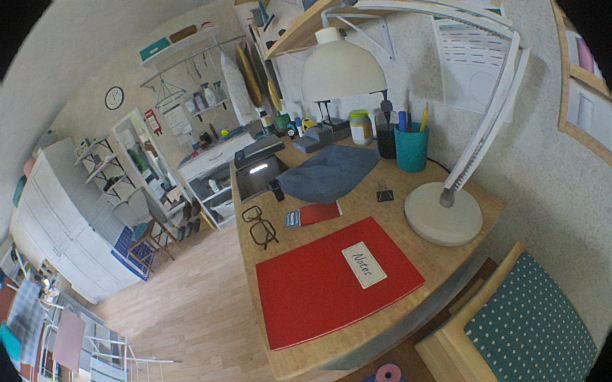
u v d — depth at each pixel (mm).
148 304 1373
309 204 394
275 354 186
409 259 234
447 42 184
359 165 459
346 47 183
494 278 154
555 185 110
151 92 1199
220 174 1846
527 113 122
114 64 793
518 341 75
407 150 347
